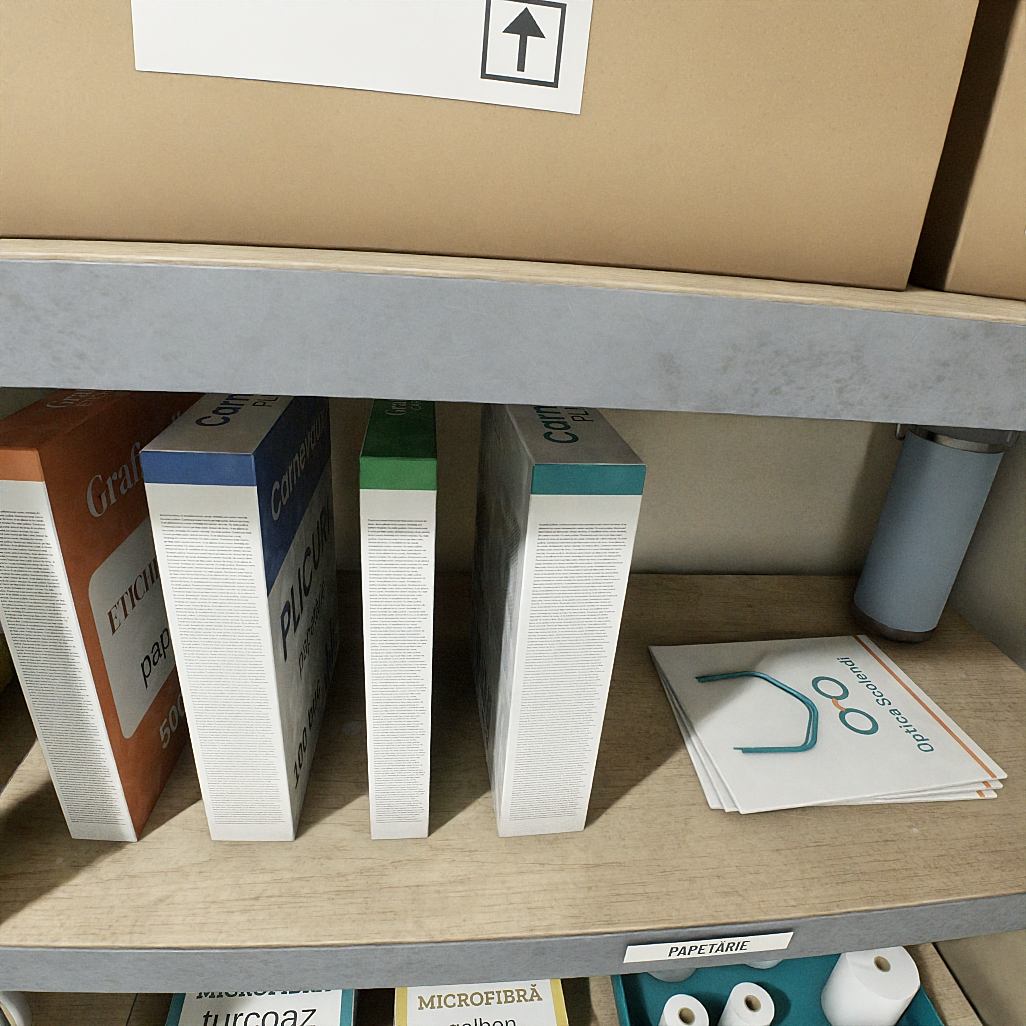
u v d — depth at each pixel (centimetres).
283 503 35.9
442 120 23.2
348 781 45.0
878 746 50.0
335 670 55.2
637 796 45.7
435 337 21.8
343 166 23.4
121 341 20.8
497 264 23.9
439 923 36.6
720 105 24.2
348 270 20.9
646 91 23.7
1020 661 66.1
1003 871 41.5
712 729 50.7
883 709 54.0
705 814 44.7
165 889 36.8
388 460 30.6
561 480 31.8
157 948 34.1
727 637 63.6
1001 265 30.3
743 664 58.3
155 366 21.3
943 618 69.3
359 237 24.5
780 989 66.0
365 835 41.3
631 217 25.5
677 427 69.3
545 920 37.2
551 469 31.5
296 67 21.9
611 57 23.0
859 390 24.1
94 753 36.1
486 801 44.5
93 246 21.7
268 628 33.7
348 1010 54.0
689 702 53.3
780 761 48.1
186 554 31.6
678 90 23.8
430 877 39.1
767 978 67.0
